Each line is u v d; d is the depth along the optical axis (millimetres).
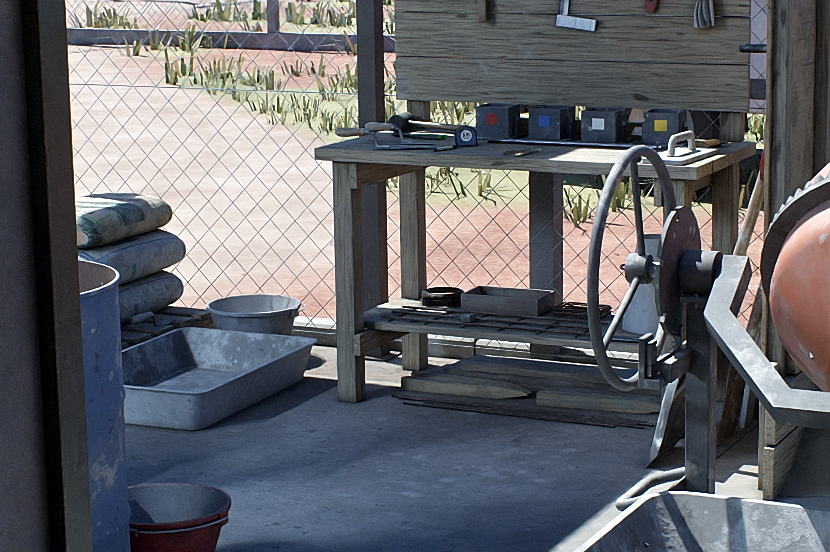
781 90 5517
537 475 5846
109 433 4461
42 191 1574
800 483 5671
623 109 6534
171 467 5987
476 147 6493
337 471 5918
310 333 7537
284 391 6856
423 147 6459
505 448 6127
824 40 5884
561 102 6735
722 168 6201
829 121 5948
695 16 6415
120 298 7171
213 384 6948
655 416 6461
